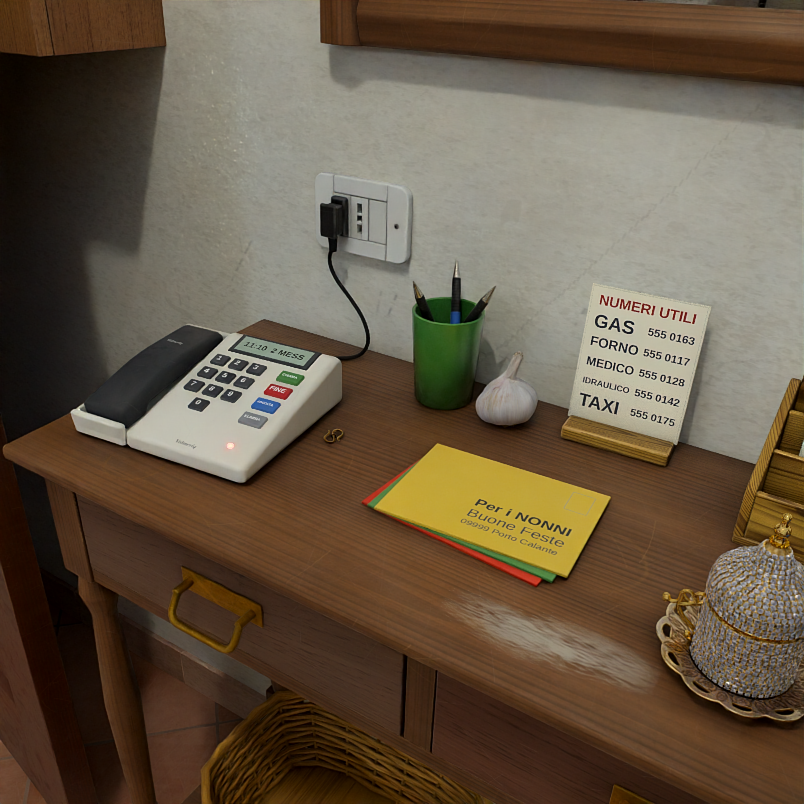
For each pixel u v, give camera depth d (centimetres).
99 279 114.6
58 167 109.5
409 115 78.1
